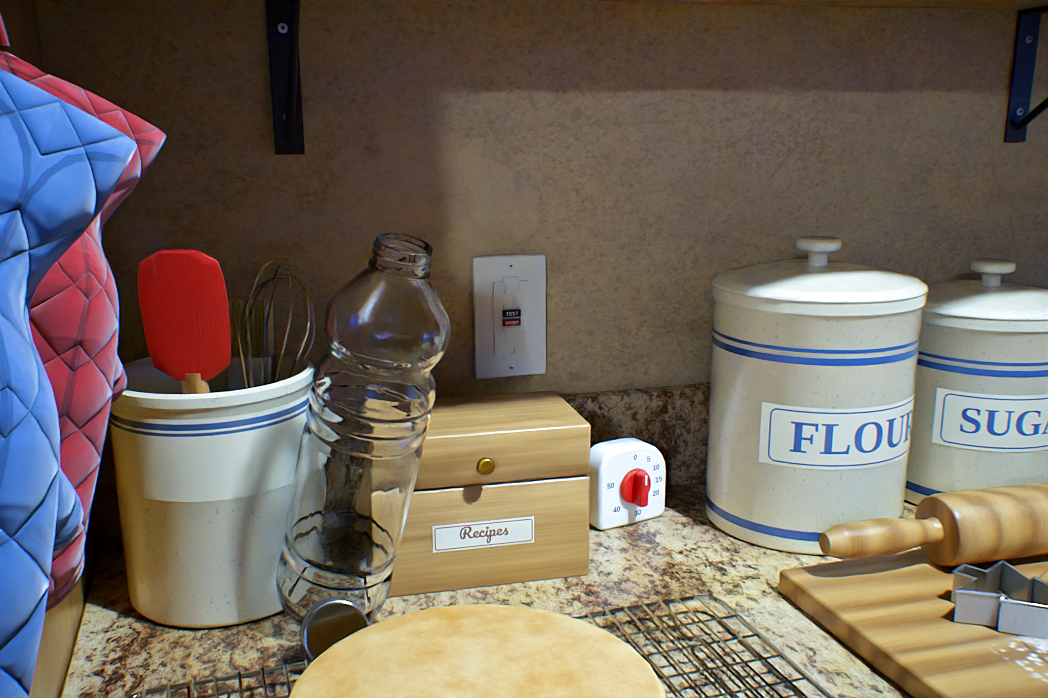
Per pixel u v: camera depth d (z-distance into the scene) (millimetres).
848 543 732
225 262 835
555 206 906
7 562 270
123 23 774
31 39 722
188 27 787
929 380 903
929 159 1007
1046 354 863
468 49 853
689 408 971
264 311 789
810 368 791
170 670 661
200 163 812
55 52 765
